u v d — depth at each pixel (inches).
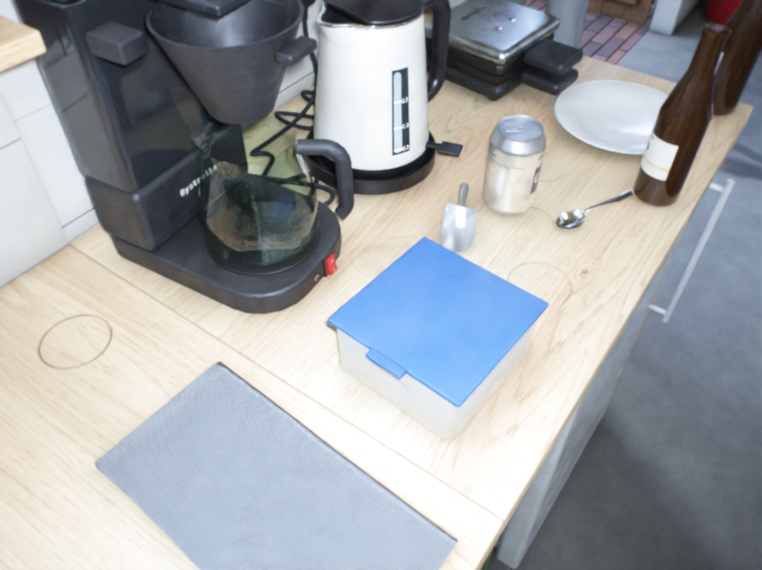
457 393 21.91
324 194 34.12
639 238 31.86
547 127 38.63
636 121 38.84
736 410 66.72
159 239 28.86
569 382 25.91
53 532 21.62
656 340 73.05
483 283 25.49
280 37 21.54
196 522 21.41
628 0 125.22
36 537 21.50
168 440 23.51
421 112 32.85
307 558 20.61
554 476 44.37
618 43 123.01
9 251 28.91
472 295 25.04
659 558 56.28
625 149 36.03
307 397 25.37
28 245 29.57
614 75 42.97
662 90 41.66
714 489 60.72
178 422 24.05
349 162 26.91
